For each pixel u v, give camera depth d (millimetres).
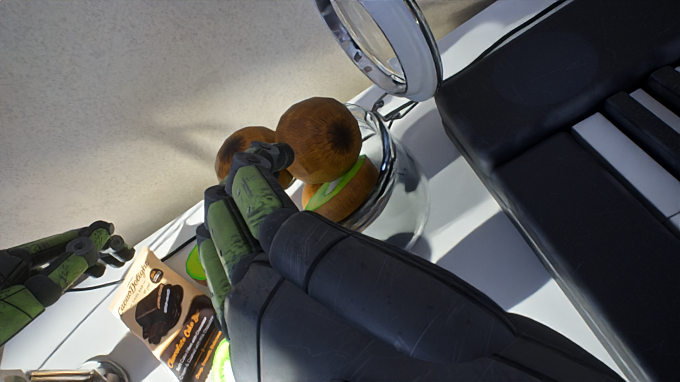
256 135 220
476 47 316
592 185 183
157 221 438
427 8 329
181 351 301
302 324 88
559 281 199
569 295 195
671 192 168
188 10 264
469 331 74
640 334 152
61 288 237
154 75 294
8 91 266
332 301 85
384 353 80
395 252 87
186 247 388
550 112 199
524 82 213
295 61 327
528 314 217
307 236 89
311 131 199
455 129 233
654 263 159
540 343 75
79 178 350
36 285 226
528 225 193
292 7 288
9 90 266
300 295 91
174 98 316
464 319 75
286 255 90
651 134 173
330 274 85
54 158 323
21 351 455
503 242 240
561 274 184
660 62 186
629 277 161
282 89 347
